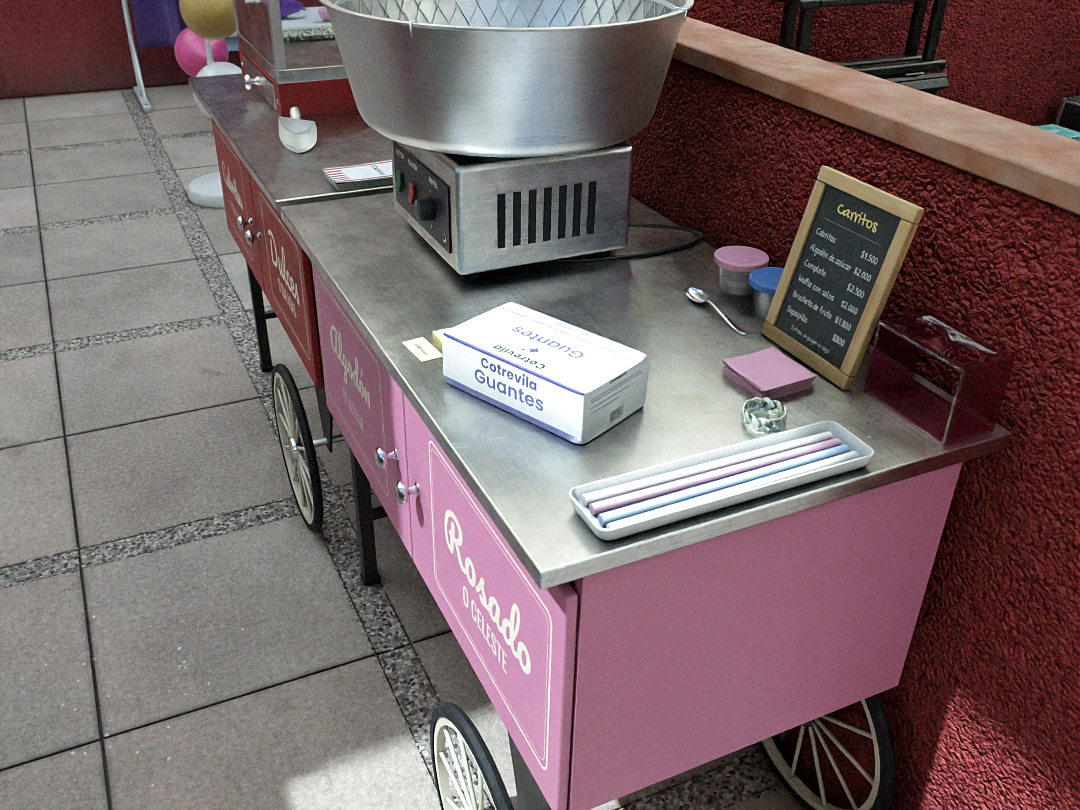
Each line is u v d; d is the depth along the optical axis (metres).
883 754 1.415
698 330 1.323
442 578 1.376
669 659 1.077
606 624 1.004
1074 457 1.070
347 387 1.689
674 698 1.116
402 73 1.265
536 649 1.074
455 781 1.451
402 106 1.302
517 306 1.222
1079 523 1.081
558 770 1.093
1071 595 1.111
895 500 1.116
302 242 1.582
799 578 1.109
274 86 2.174
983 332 1.146
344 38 1.317
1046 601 1.144
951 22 2.508
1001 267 1.105
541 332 1.163
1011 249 1.088
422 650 1.941
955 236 1.154
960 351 1.183
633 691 1.077
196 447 2.536
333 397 1.821
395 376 1.225
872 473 1.044
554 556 0.918
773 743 1.709
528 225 1.427
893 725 1.443
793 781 1.657
